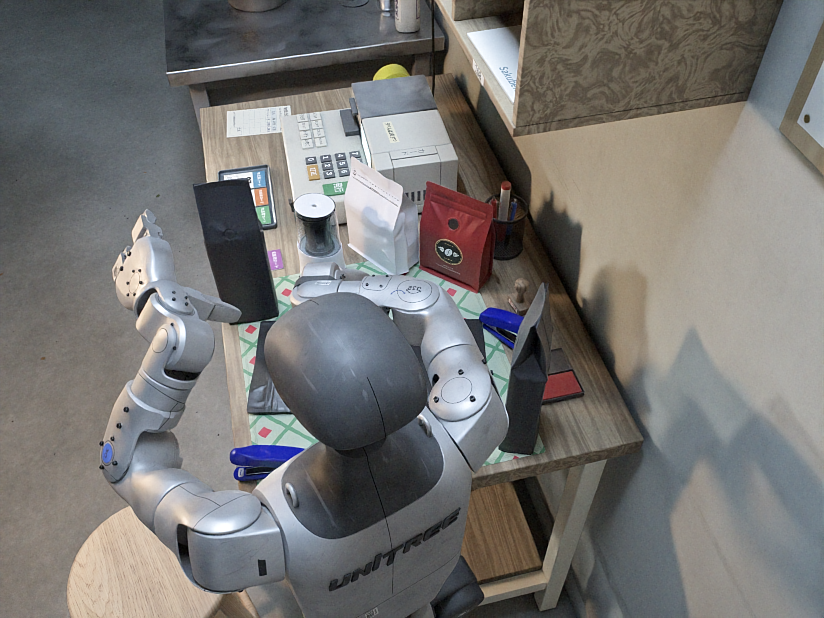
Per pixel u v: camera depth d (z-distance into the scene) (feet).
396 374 1.913
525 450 3.770
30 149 9.735
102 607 4.343
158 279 2.815
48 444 6.788
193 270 8.243
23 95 10.580
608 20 2.262
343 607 2.533
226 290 4.197
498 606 5.789
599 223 4.013
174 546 2.353
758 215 2.682
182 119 10.153
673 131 3.129
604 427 3.913
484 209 4.184
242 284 4.185
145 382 2.617
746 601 3.253
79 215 8.865
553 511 5.818
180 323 2.596
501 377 4.130
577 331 4.347
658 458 3.840
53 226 8.741
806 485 2.699
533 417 3.544
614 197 3.780
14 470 6.615
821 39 2.204
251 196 3.827
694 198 3.068
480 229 4.255
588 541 5.142
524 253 4.779
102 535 4.633
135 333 7.648
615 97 2.478
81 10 12.223
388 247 4.486
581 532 4.803
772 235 2.627
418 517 2.384
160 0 12.426
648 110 2.551
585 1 2.198
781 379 2.727
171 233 8.644
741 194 2.757
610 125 3.678
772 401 2.805
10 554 6.103
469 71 5.841
